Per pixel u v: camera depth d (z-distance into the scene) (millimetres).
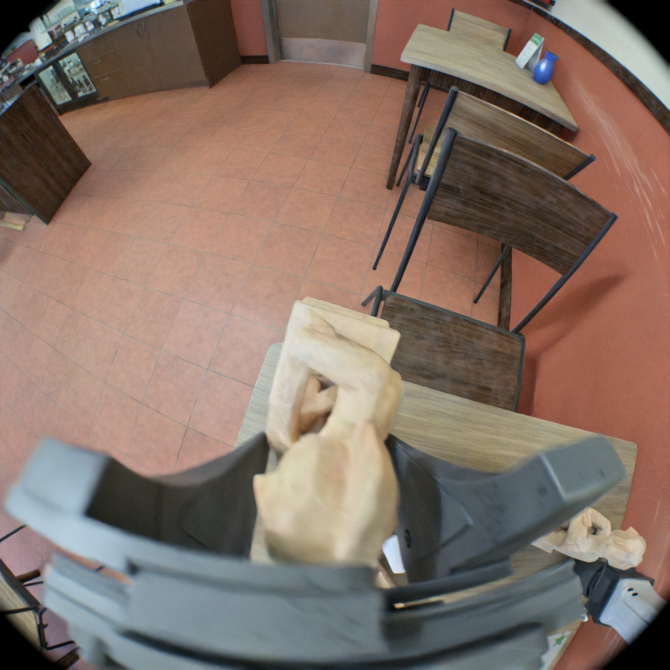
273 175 1406
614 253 507
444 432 330
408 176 854
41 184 1167
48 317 1155
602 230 379
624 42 247
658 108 239
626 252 460
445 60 666
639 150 364
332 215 1322
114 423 1014
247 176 1407
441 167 428
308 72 1837
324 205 1341
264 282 1212
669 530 167
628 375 409
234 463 90
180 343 1127
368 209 1338
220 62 1685
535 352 831
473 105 448
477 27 915
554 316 764
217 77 1772
